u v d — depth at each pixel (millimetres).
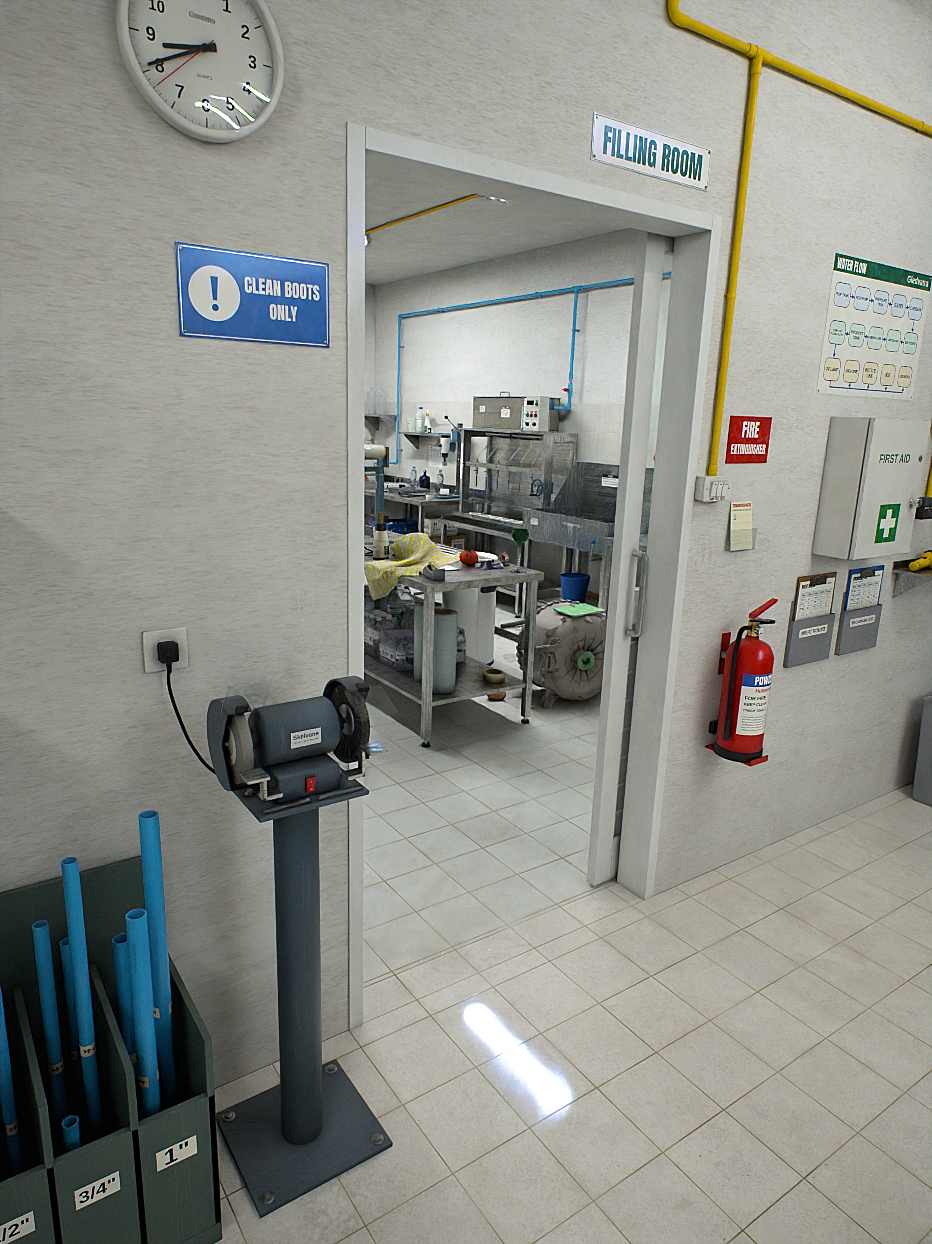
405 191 4944
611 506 6110
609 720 2598
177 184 1424
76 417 1415
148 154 1388
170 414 1503
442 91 1663
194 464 1547
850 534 2669
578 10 1801
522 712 4197
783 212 2328
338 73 1537
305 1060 1689
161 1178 1439
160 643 1565
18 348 1344
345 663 1835
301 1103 1712
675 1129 1821
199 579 1602
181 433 1521
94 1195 1371
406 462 8535
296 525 1693
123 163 1370
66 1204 1345
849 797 3347
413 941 2440
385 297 8504
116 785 1600
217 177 1458
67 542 1452
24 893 1513
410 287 8088
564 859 2922
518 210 5311
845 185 2458
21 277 1324
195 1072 1514
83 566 1476
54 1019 1478
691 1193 1672
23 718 1475
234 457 1588
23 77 1267
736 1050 2057
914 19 2468
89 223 1361
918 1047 2087
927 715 3367
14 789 1494
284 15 1461
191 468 1546
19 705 1467
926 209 2726
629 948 2440
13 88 1263
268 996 1919
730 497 2478
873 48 2391
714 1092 1926
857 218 2527
